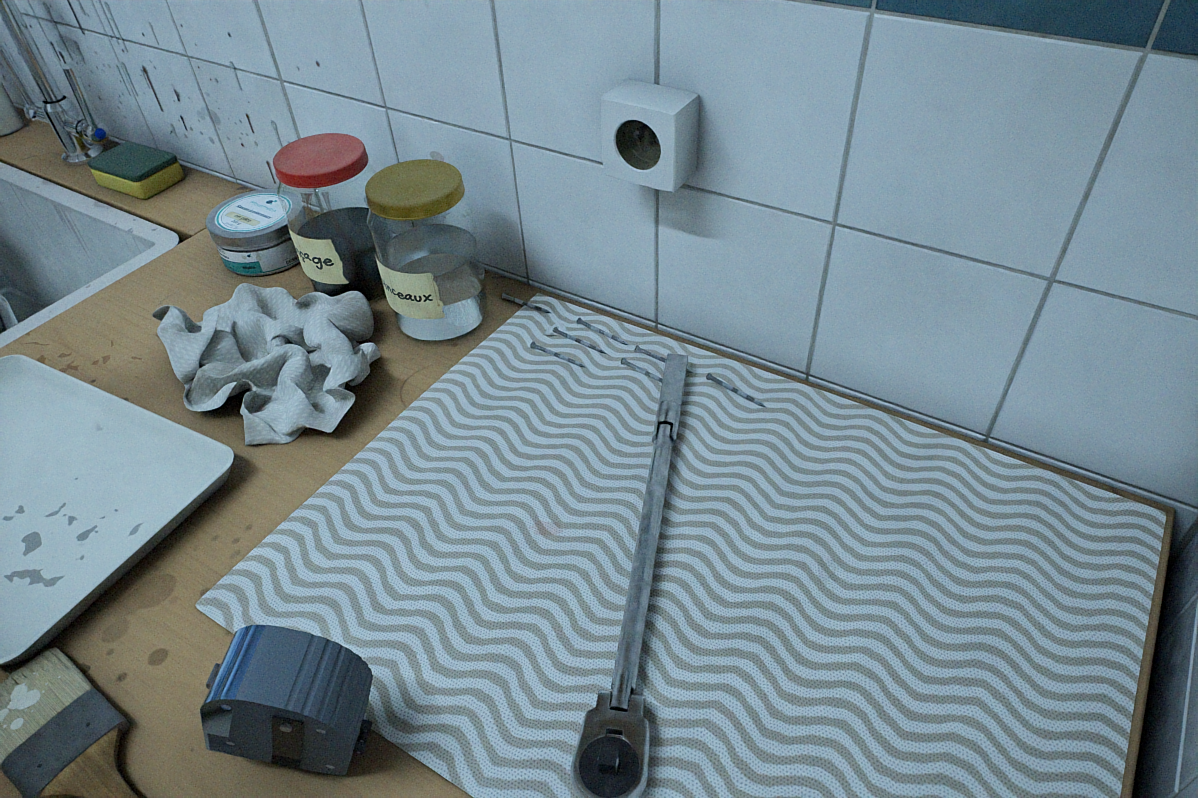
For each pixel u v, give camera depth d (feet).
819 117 1.827
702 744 1.575
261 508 2.063
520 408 2.281
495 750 1.585
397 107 2.546
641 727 1.548
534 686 1.679
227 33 2.775
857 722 1.595
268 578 1.901
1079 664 1.661
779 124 1.890
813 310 2.162
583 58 2.068
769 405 2.245
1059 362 1.876
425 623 1.798
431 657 1.737
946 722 1.587
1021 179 1.676
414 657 1.739
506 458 2.145
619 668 1.637
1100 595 1.774
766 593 1.814
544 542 1.943
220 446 2.132
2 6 3.102
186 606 1.861
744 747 1.568
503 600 1.831
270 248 2.762
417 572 1.897
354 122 2.701
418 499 2.057
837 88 1.766
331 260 2.521
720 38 1.839
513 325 2.555
